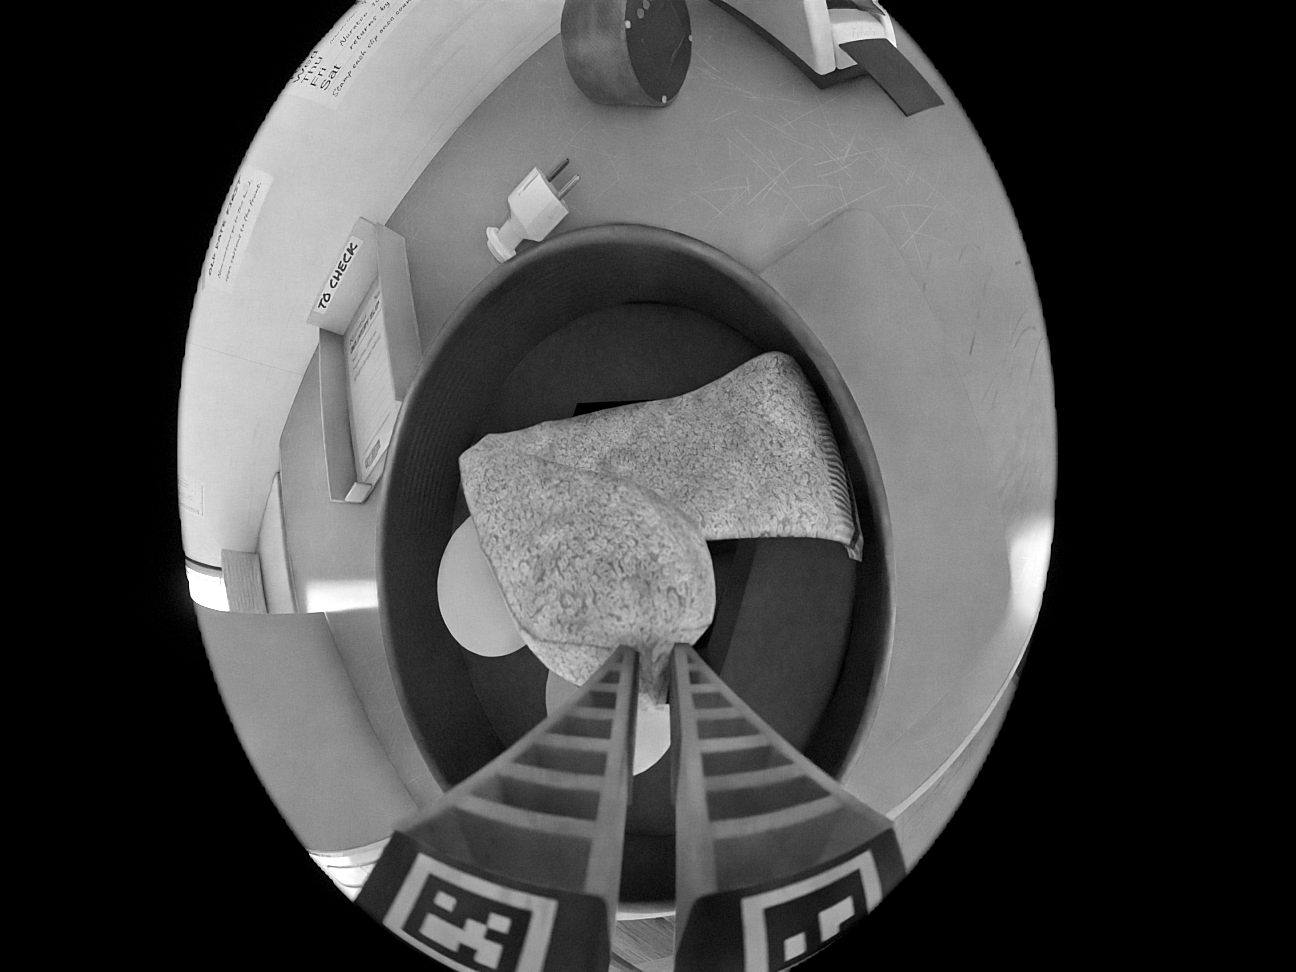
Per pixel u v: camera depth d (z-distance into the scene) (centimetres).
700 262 15.1
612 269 19.4
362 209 35.2
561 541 10.5
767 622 18.5
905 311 16.7
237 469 46.0
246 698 17.9
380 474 32.4
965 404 14.8
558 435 18.0
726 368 20.4
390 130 29.9
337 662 34.6
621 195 24.7
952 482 15.0
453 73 29.0
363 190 33.3
